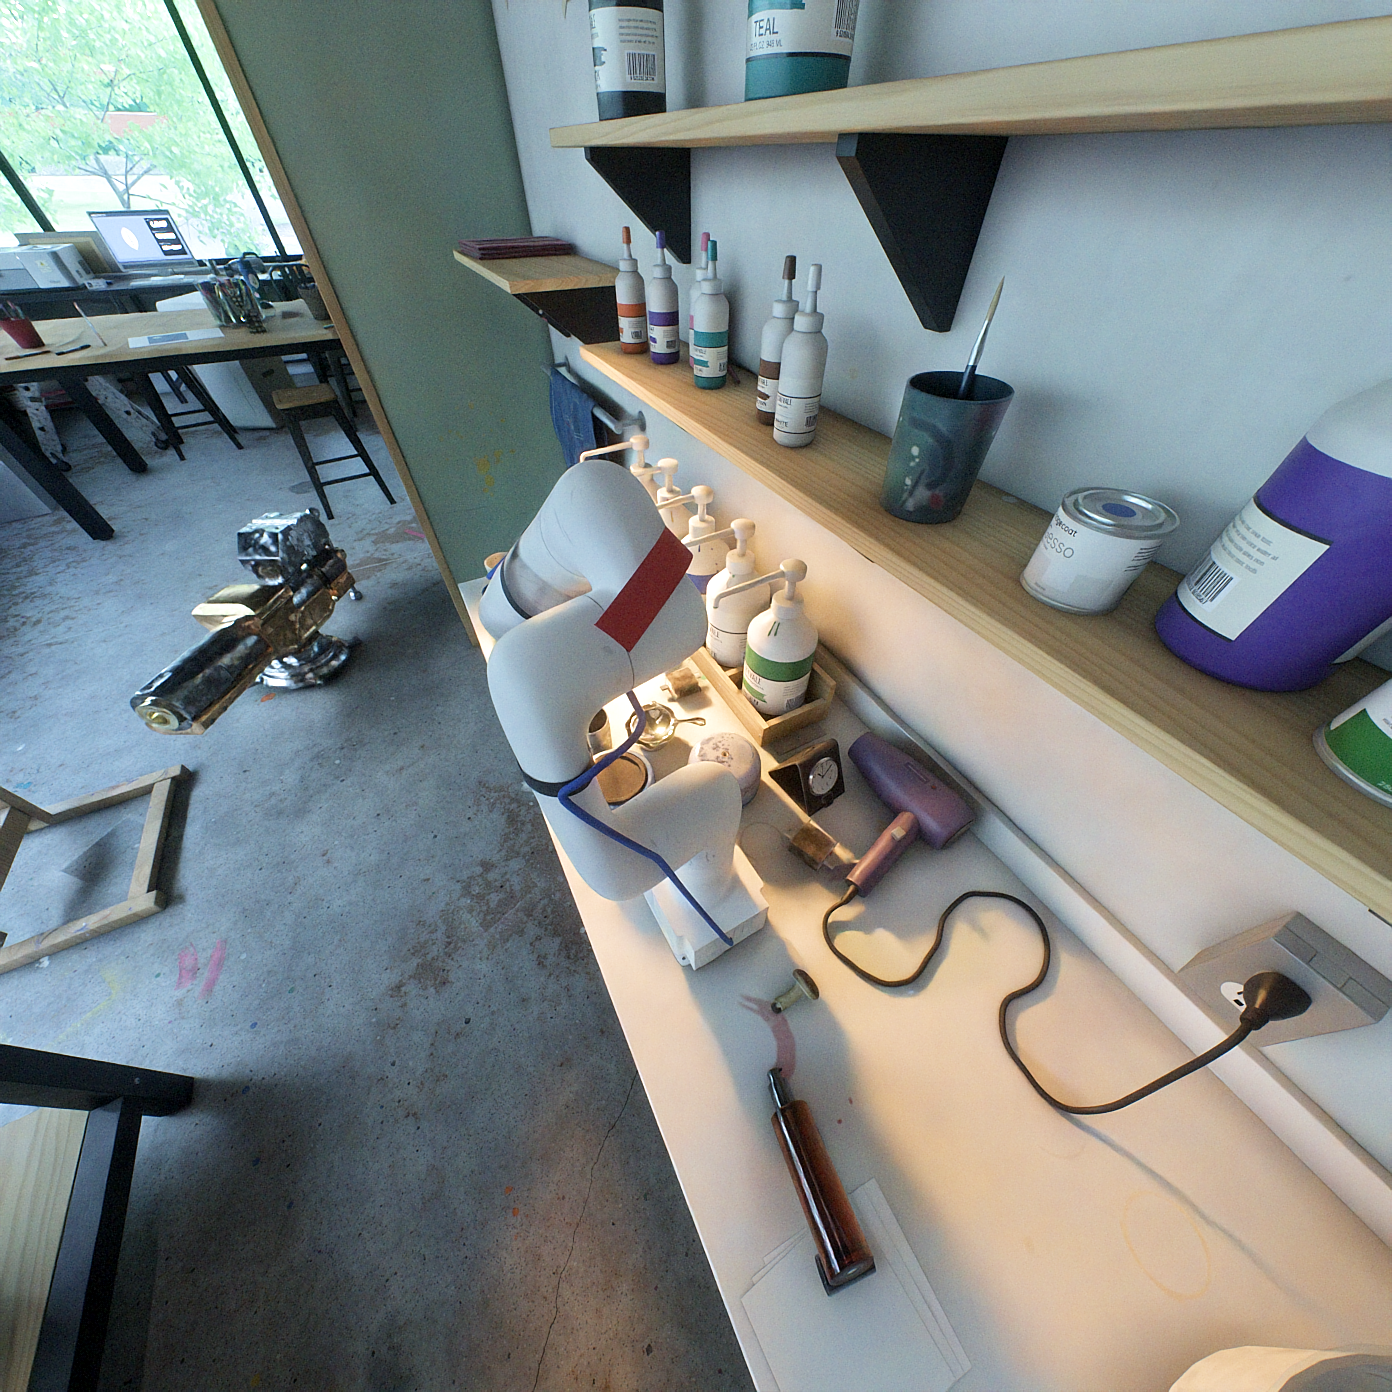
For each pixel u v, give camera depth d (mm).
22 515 3250
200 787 1861
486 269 1131
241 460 3898
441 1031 1339
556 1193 1129
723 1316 1009
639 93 691
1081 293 432
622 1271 1050
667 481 973
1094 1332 430
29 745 1994
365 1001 1387
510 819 1771
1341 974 412
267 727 2058
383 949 1478
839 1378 412
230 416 4225
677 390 787
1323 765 298
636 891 438
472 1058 1299
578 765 356
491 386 1762
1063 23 385
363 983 1417
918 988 609
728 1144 512
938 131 369
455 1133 1199
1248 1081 522
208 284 2981
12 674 2269
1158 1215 478
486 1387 950
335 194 1325
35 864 1656
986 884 697
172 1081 1209
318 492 3145
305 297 3079
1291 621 304
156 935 1505
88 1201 978
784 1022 585
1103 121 278
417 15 1208
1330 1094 475
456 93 1311
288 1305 1018
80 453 3988
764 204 704
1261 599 309
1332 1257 460
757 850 731
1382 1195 453
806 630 768
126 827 1749
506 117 1378
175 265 4512
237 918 1539
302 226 1329
